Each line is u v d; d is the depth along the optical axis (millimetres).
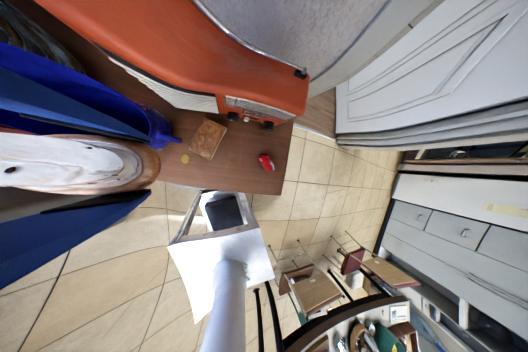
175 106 244
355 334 1001
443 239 1931
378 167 1985
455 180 1842
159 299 1141
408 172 2452
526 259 1703
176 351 1306
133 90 243
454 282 1926
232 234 455
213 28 146
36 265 51
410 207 2126
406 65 811
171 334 1252
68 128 173
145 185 90
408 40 843
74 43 227
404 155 2243
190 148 280
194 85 152
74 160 71
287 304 1866
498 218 1705
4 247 52
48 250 52
